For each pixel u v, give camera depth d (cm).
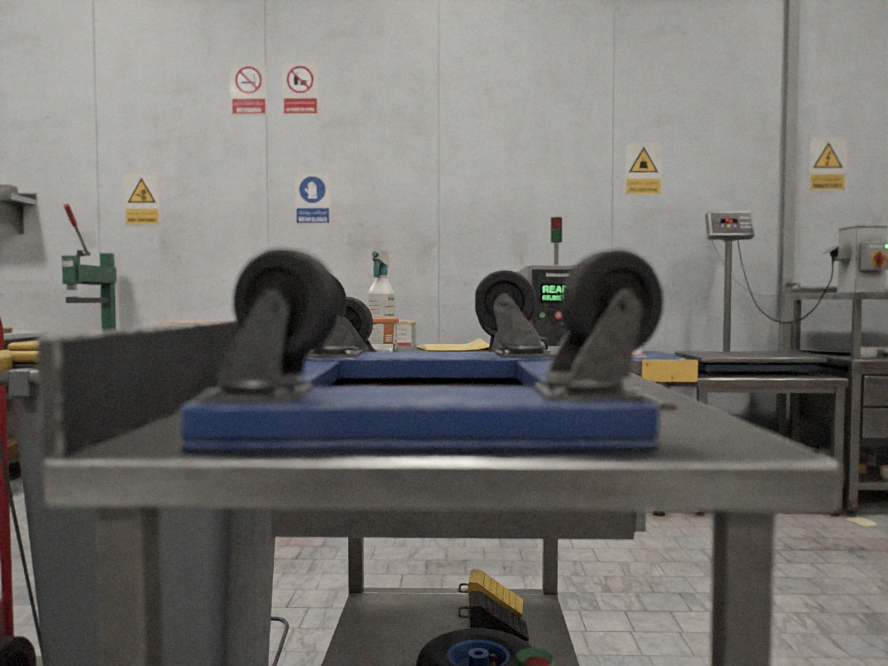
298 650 211.0
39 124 419.3
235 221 419.4
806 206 410.6
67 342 59.3
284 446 61.1
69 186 420.8
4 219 422.8
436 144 414.1
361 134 414.9
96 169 419.8
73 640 151.7
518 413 61.2
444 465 57.7
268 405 61.1
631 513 105.5
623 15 407.6
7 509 183.7
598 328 65.1
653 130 410.5
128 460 58.5
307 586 258.2
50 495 58.7
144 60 415.8
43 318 425.3
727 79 408.0
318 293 62.8
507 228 415.6
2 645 173.0
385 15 411.0
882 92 406.2
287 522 106.9
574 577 266.4
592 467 57.4
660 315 68.2
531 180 413.8
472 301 418.3
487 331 157.1
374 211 417.0
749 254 412.8
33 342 148.9
